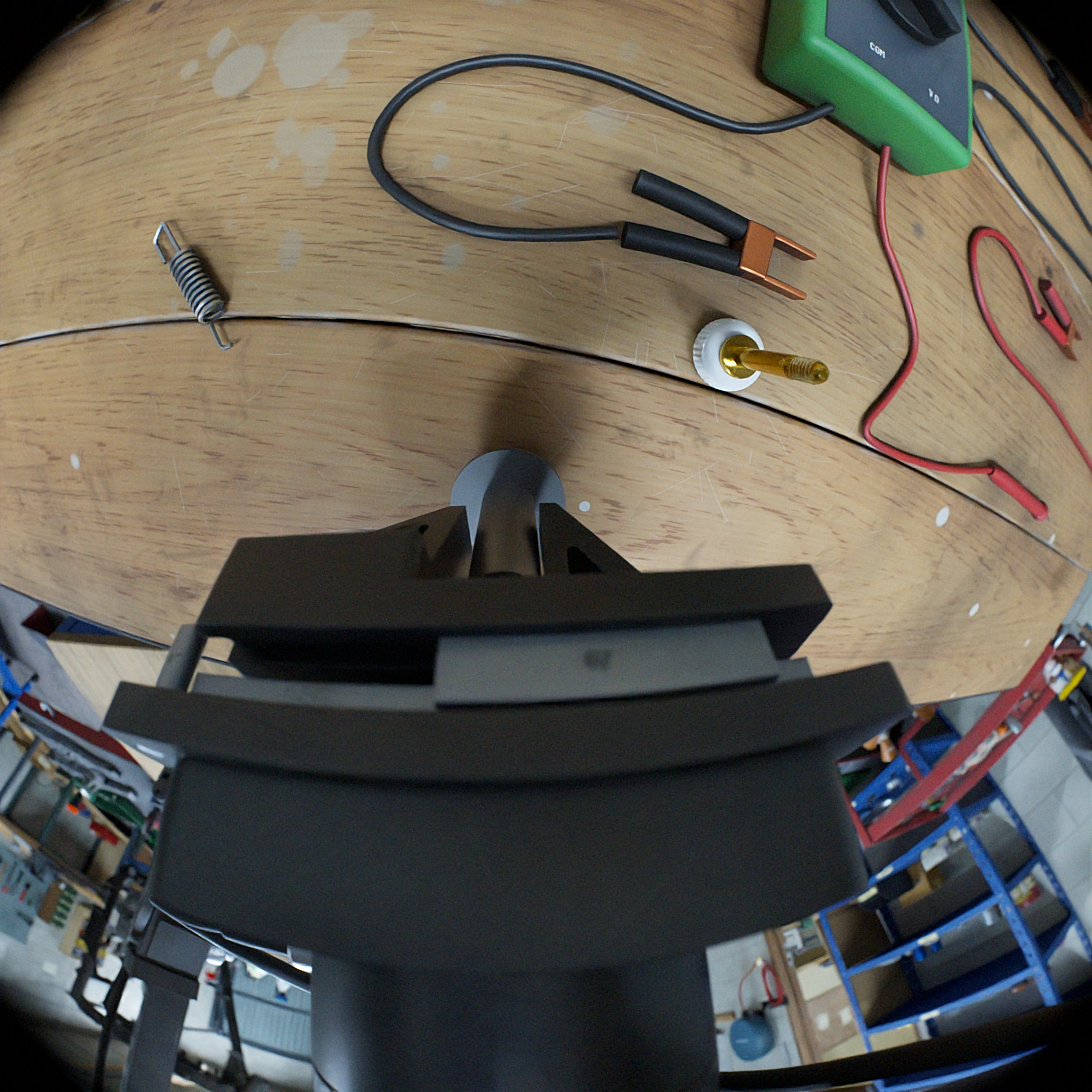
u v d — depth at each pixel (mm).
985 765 740
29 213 52
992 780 950
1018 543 175
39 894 1129
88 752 808
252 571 50
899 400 129
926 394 128
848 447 139
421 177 89
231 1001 521
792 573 51
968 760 707
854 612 183
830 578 170
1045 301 97
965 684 249
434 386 122
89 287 82
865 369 123
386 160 85
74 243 70
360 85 70
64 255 71
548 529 95
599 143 87
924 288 105
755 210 97
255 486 132
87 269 78
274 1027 2582
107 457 116
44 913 1056
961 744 614
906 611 189
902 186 85
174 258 80
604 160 90
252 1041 2240
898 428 135
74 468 115
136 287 88
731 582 50
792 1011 1333
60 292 78
